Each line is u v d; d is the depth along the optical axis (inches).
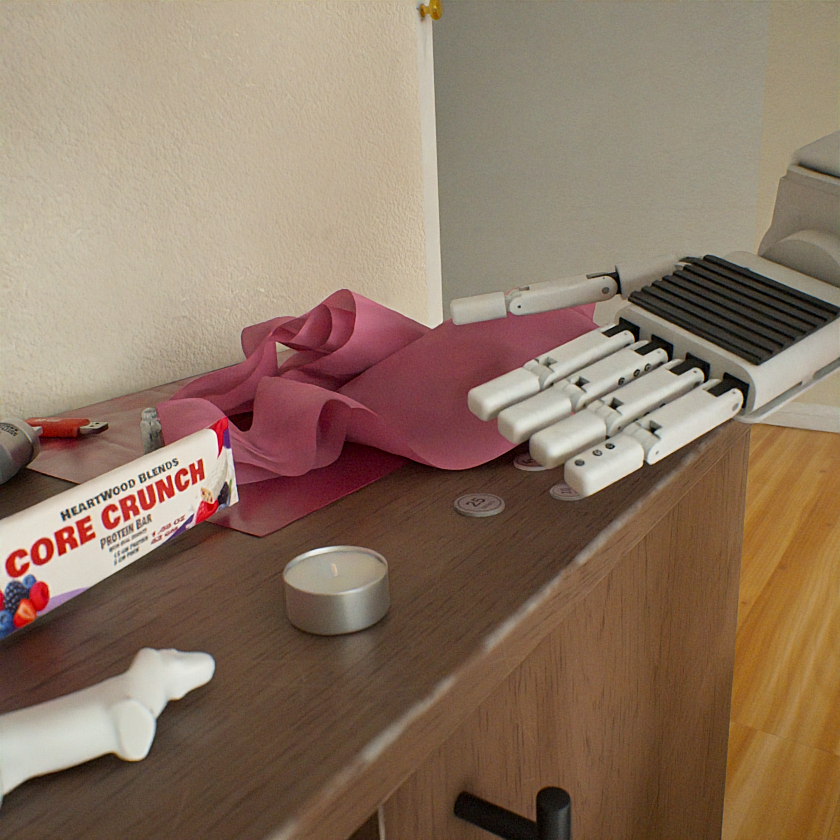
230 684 10.60
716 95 84.05
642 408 13.29
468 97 99.63
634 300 15.06
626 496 15.95
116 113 24.38
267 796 8.66
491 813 11.72
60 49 22.75
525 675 13.47
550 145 95.37
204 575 13.55
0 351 22.47
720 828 27.97
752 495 71.11
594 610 15.64
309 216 31.56
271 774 8.98
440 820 11.74
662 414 12.95
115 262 24.99
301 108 30.49
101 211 24.40
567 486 16.40
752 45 81.05
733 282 15.18
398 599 12.51
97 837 8.22
